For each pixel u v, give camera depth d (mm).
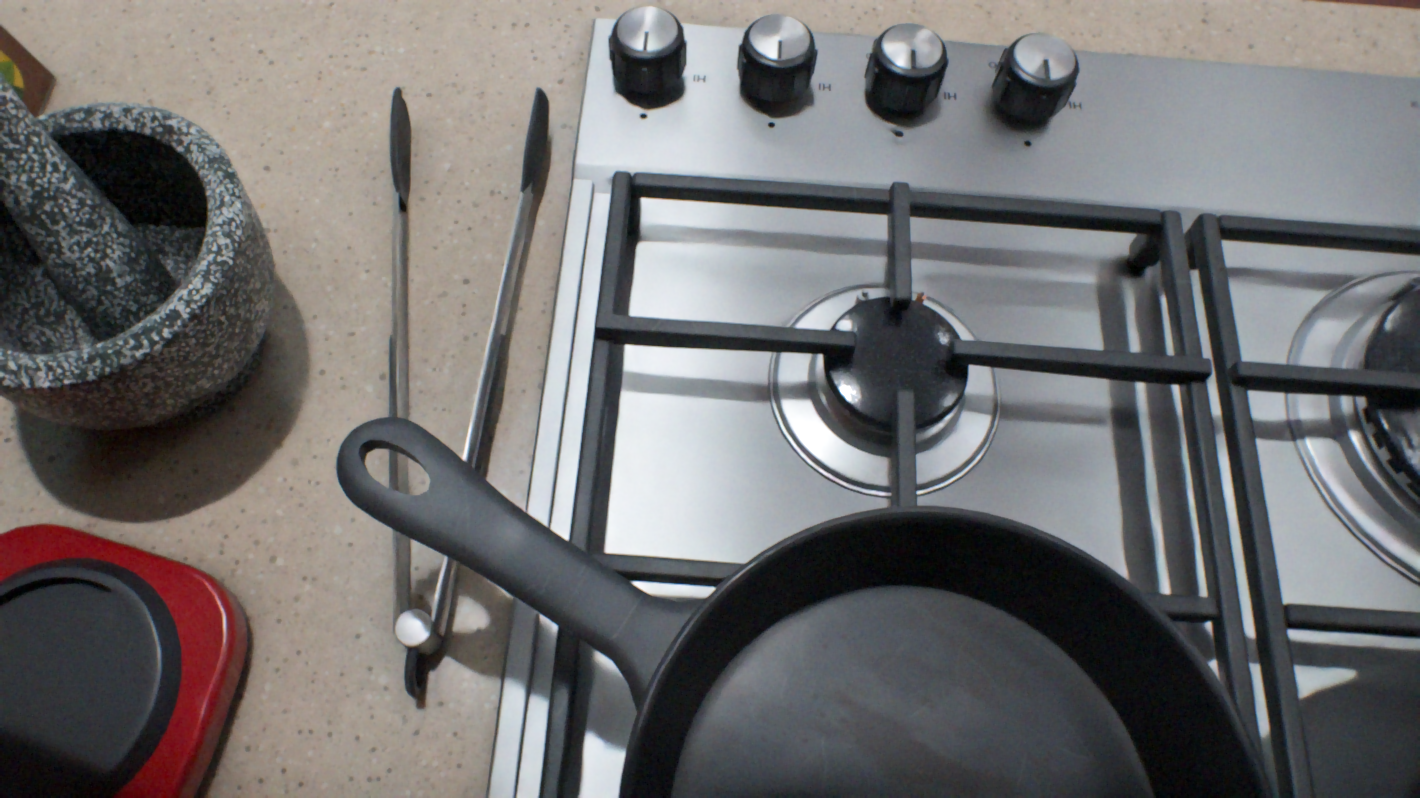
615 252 439
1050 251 483
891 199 446
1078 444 443
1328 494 433
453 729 396
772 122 503
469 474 336
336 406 452
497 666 406
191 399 401
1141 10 554
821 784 340
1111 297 473
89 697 378
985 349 414
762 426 445
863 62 520
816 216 489
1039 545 330
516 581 324
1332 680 403
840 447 437
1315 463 438
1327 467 436
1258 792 298
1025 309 470
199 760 375
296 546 425
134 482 436
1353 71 538
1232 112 510
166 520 429
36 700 377
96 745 371
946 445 438
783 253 481
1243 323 469
